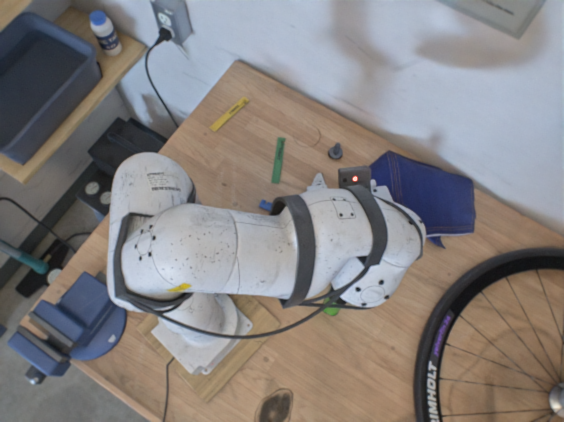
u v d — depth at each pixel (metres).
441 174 0.995
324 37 0.907
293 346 0.893
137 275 0.404
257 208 0.994
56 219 1.910
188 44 1.221
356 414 0.851
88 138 1.821
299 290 0.449
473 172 0.993
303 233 0.417
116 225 0.463
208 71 1.282
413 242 0.478
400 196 0.984
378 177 0.986
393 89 0.920
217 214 0.409
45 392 1.691
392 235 0.456
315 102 1.091
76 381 1.707
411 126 0.984
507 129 0.834
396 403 0.858
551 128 0.775
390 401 0.859
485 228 0.984
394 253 0.469
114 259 0.438
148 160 0.487
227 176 1.020
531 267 0.920
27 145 1.160
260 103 1.088
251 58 1.111
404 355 0.889
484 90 0.790
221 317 0.769
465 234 0.976
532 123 0.790
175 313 0.627
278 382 0.869
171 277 0.385
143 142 1.601
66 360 0.807
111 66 1.316
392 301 0.926
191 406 0.852
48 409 1.671
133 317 0.909
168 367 0.876
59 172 1.773
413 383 0.849
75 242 1.898
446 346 0.896
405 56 0.829
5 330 1.764
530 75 0.713
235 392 0.862
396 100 0.942
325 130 1.064
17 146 1.127
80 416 1.664
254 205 0.996
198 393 0.851
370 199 0.456
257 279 0.420
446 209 0.986
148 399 0.856
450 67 0.791
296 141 1.053
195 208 0.401
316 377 0.873
